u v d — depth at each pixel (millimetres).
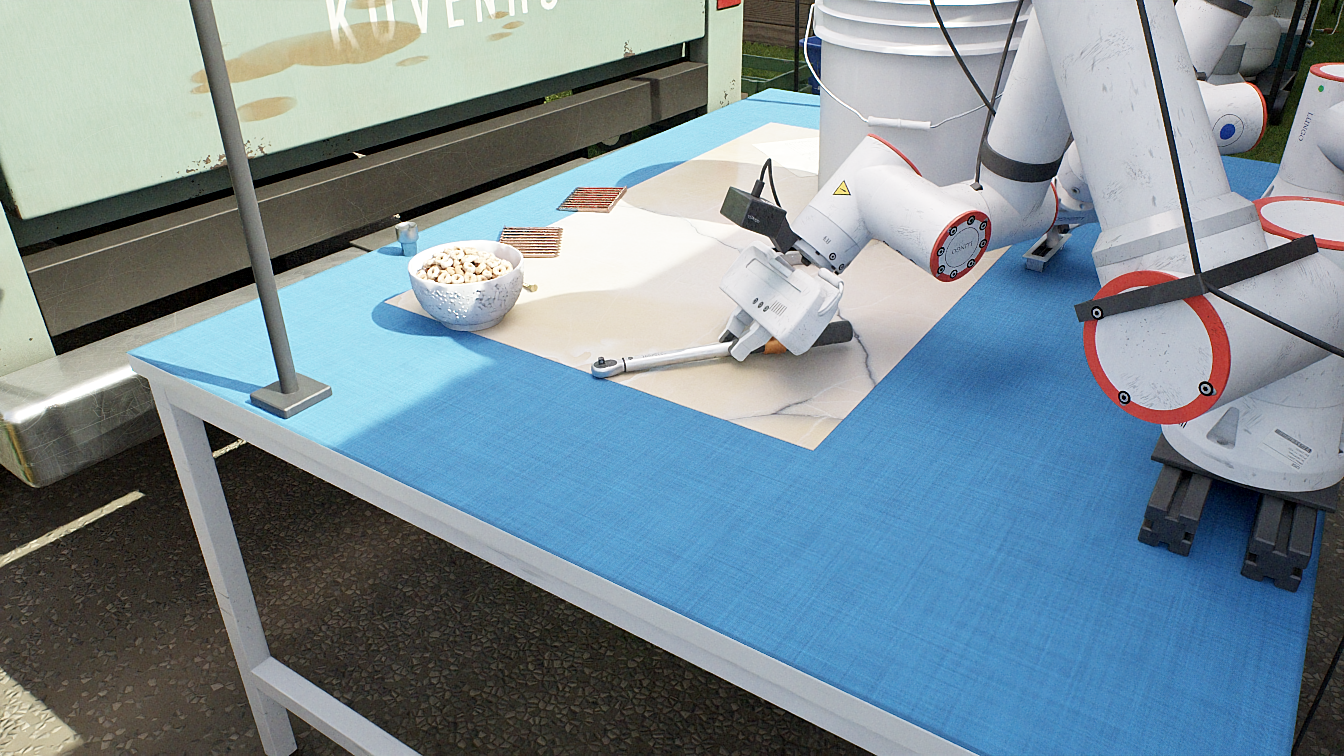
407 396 1043
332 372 1089
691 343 1144
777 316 1032
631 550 821
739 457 941
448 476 915
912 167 1042
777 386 1057
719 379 1070
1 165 1222
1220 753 641
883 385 1060
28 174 1246
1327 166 1239
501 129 1882
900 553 817
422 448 956
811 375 1077
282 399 1015
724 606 762
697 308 1227
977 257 1005
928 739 660
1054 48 738
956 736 653
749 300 1095
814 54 4896
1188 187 695
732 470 922
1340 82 1198
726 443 962
